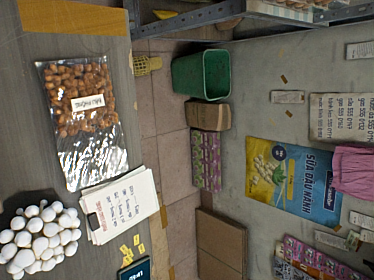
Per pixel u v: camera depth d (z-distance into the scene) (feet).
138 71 4.334
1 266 1.246
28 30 1.176
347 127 3.441
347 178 3.431
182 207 5.606
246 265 5.220
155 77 4.652
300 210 4.203
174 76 4.804
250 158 4.720
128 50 1.525
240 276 5.231
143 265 1.801
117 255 1.683
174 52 4.854
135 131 1.639
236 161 4.988
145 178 1.718
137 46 4.319
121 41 1.487
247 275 5.407
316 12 2.939
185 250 5.877
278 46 3.909
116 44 1.469
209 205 5.801
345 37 3.253
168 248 5.503
